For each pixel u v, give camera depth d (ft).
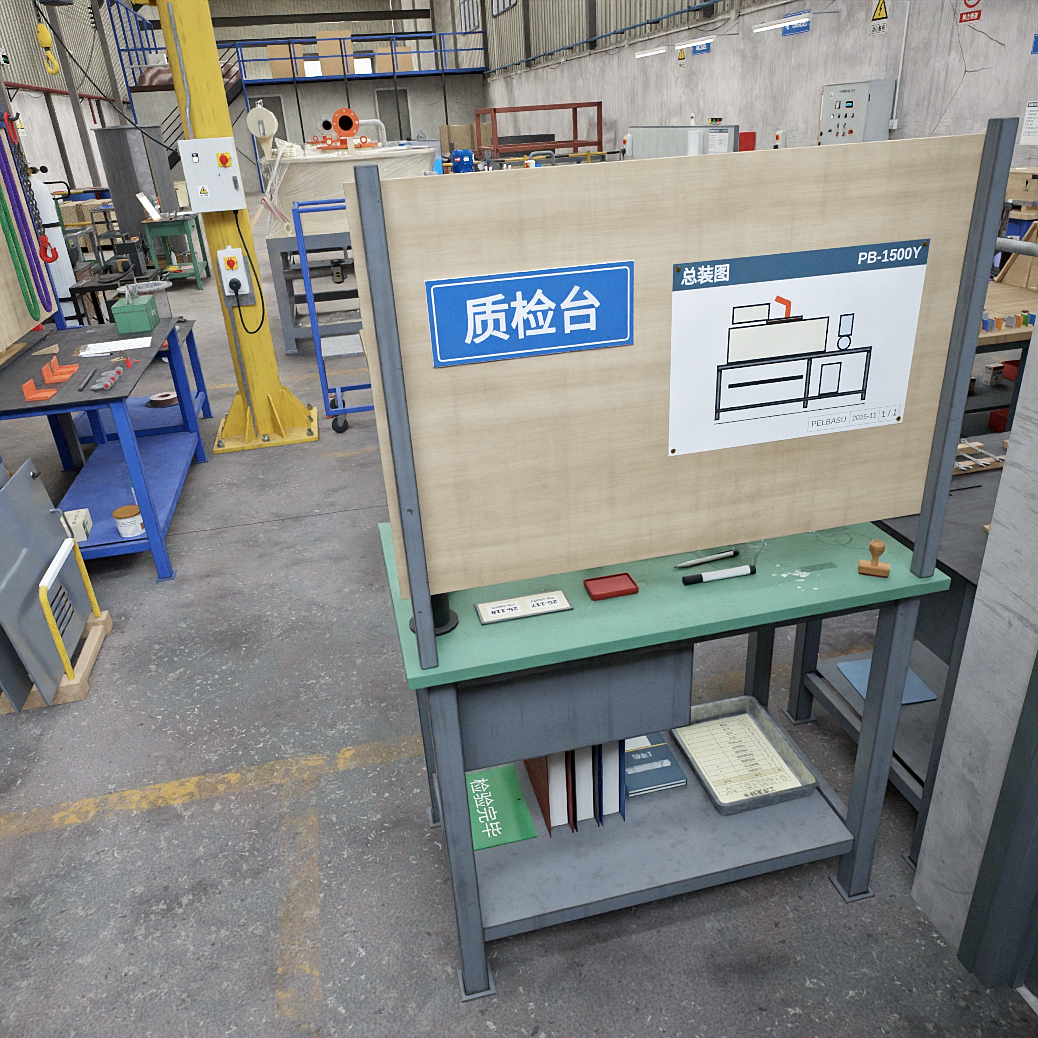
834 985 5.648
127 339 13.019
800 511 4.701
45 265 13.592
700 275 3.978
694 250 3.922
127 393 10.273
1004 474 4.709
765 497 4.606
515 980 5.816
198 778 7.830
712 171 3.785
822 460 4.589
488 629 4.772
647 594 5.014
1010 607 4.818
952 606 5.849
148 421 15.890
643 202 3.773
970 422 12.967
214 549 12.139
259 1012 5.714
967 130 24.095
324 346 16.340
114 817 7.442
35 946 6.289
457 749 4.798
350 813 7.319
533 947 6.038
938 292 4.312
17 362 12.651
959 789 5.508
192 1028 5.639
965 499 6.286
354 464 14.863
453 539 4.276
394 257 3.629
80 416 16.471
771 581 5.066
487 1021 5.564
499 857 6.050
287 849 6.995
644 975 5.793
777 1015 5.486
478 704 4.943
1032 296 12.115
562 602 4.962
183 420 15.533
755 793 6.444
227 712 8.699
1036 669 4.671
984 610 5.029
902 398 4.535
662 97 43.969
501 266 3.749
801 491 4.644
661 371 4.144
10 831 7.362
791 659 8.954
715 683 8.660
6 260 11.980
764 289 4.083
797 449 4.521
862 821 5.907
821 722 8.026
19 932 6.409
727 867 5.855
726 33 36.539
